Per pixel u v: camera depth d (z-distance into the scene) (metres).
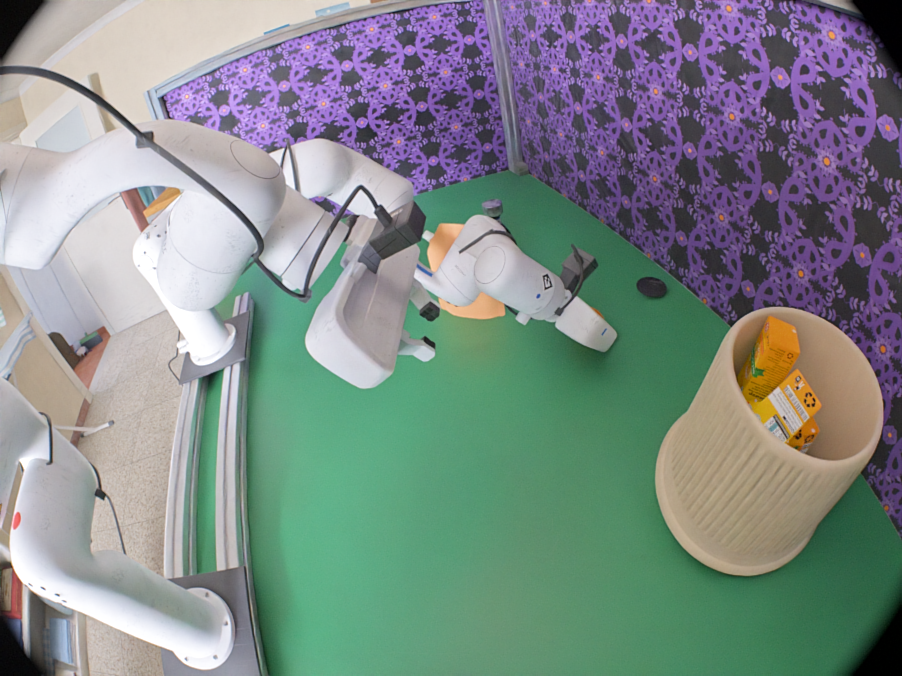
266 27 2.042
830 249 0.400
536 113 1.114
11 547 0.165
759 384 0.379
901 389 0.301
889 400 0.327
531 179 1.303
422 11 0.968
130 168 0.178
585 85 0.831
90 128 1.784
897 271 0.281
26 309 1.629
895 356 0.309
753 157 0.486
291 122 1.073
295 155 0.512
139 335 2.672
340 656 0.405
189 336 0.776
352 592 0.474
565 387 0.669
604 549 0.462
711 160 0.582
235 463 0.614
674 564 0.420
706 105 0.530
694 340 0.684
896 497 0.299
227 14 1.867
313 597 0.472
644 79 0.641
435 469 0.601
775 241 0.509
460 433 0.642
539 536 0.496
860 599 0.252
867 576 0.270
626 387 0.643
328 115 1.098
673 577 0.408
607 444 0.576
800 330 0.374
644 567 0.430
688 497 0.399
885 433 0.337
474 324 0.822
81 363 2.608
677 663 0.322
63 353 2.444
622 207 0.915
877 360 0.348
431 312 0.462
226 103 0.962
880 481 0.342
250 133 1.048
